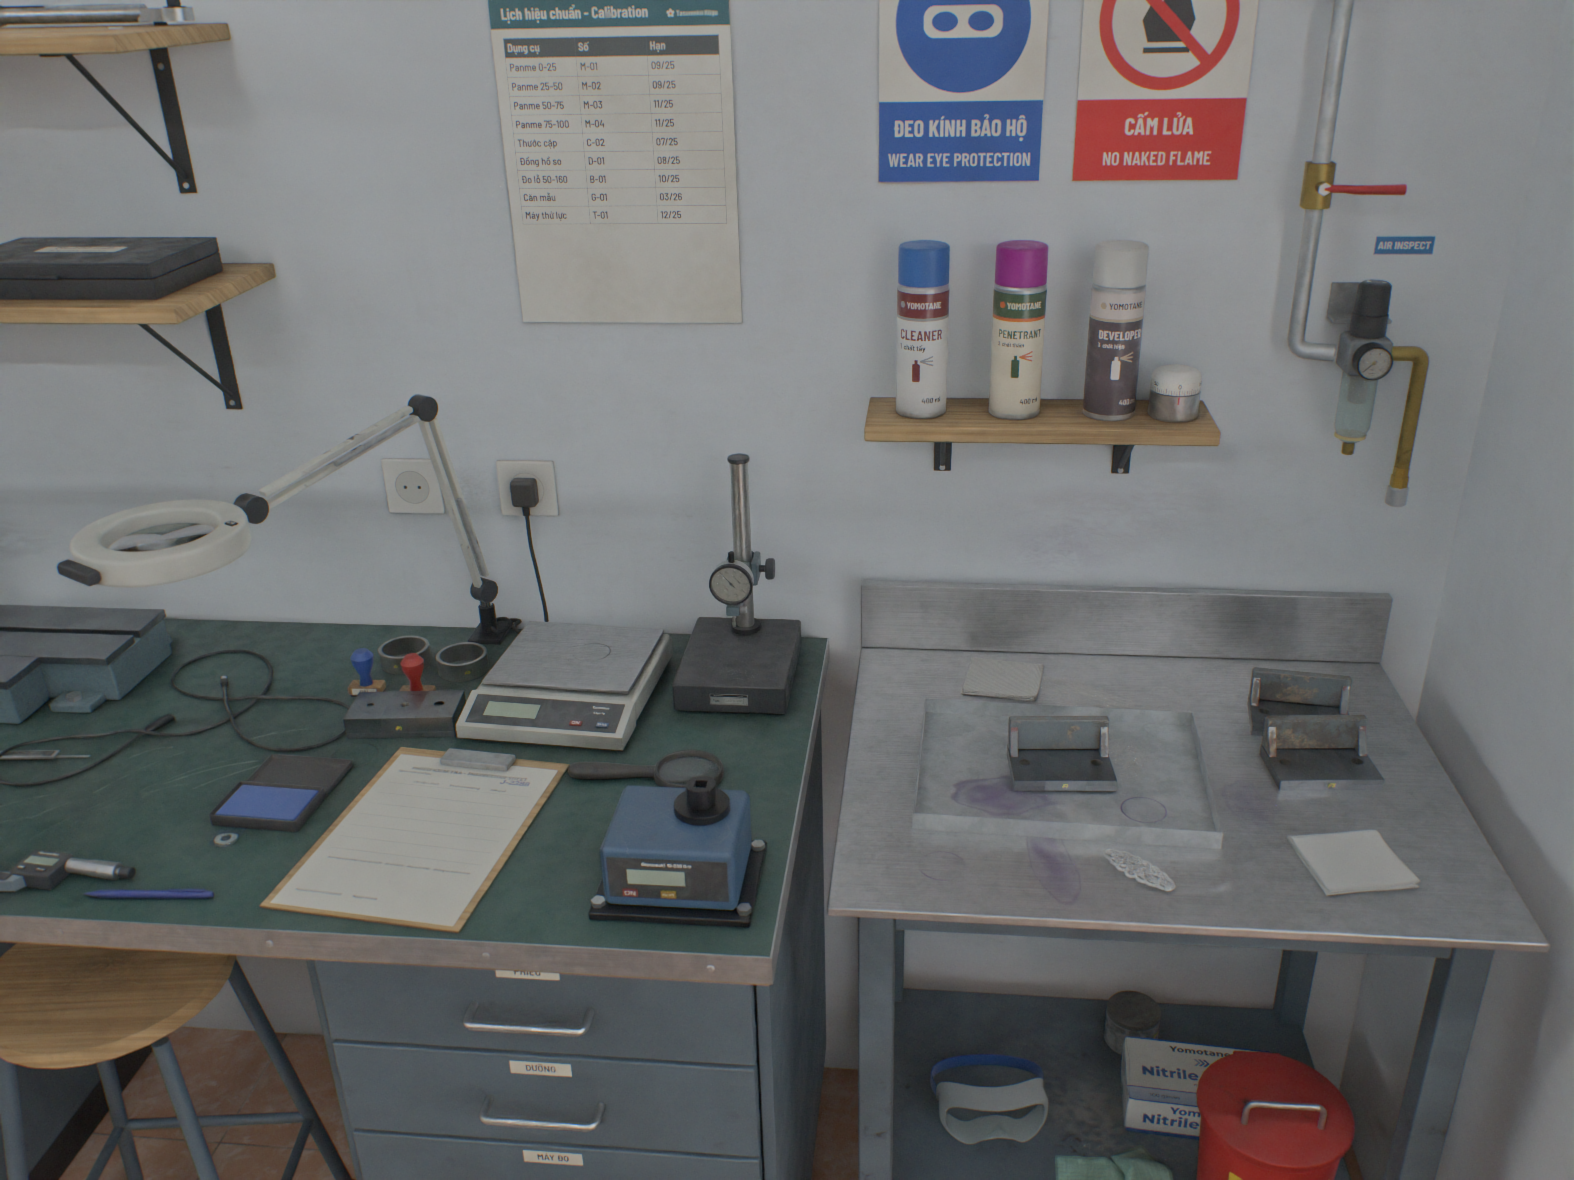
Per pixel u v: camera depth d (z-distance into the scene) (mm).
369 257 1793
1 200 1813
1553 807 1493
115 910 1416
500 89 1676
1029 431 1665
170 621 2044
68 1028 1595
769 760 1652
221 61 1703
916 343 1666
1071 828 1485
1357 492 1788
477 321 1816
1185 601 1831
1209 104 1597
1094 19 1571
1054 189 1662
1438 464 1760
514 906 1407
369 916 1393
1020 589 1850
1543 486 1538
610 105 1670
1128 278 1605
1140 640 1864
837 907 1395
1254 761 1626
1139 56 1583
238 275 1737
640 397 1838
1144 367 1746
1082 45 1584
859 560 1909
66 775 1649
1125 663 1856
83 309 1590
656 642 1836
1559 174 1518
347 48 1679
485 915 1395
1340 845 1463
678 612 1977
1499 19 1530
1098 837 1485
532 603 1997
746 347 1791
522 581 1982
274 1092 2312
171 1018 1613
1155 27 1568
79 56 1719
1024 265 1611
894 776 1614
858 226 1707
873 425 1690
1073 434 1661
